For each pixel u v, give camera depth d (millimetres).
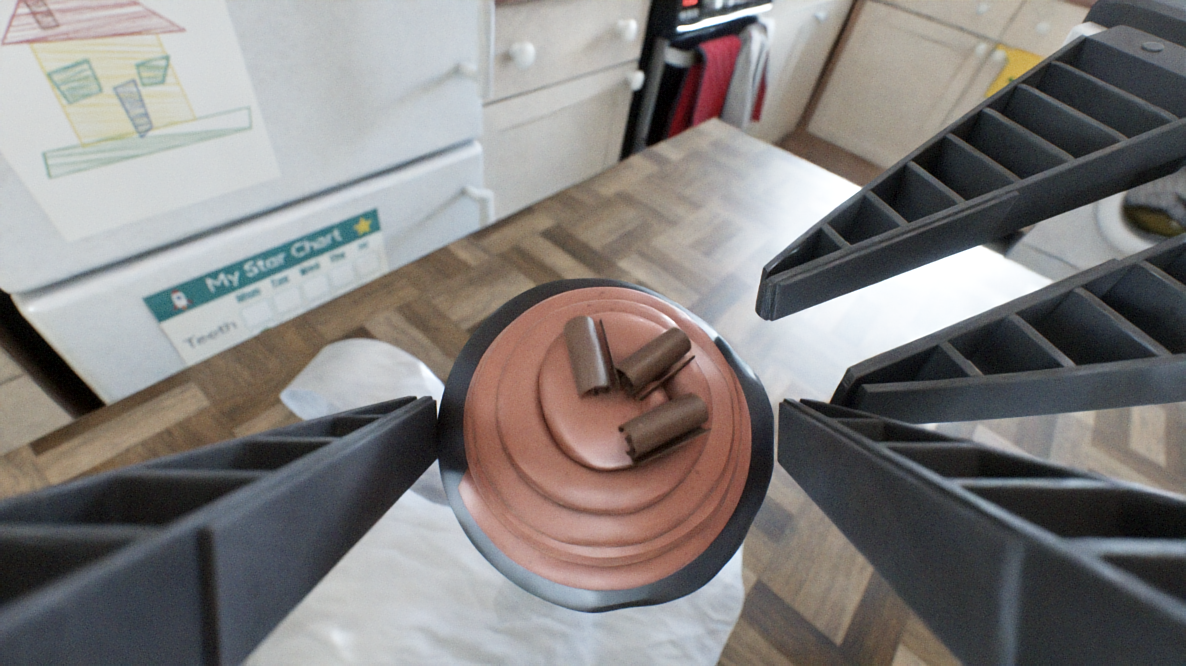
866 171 2415
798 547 435
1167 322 93
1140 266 94
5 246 473
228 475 55
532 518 79
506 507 85
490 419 84
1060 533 52
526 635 277
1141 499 50
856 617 403
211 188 577
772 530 441
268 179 620
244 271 662
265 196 629
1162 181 1827
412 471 88
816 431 80
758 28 1382
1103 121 127
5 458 387
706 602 367
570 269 632
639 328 82
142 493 55
